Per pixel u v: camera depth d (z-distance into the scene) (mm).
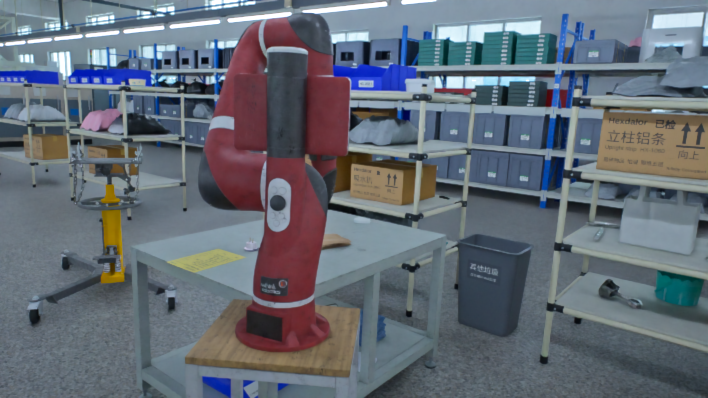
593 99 2005
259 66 1274
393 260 1787
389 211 2696
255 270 1065
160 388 1748
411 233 2098
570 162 2087
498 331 2514
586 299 2255
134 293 1779
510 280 2432
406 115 7788
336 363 983
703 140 1869
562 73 5707
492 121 6157
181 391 1694
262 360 982
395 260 1798
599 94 7939
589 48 5345
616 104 1951
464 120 6386
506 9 8683
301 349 1029
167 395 1723
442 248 2081
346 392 968
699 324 2035
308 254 1047
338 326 1146
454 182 6578
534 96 5871
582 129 5526
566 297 2269
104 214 2845
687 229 2001
